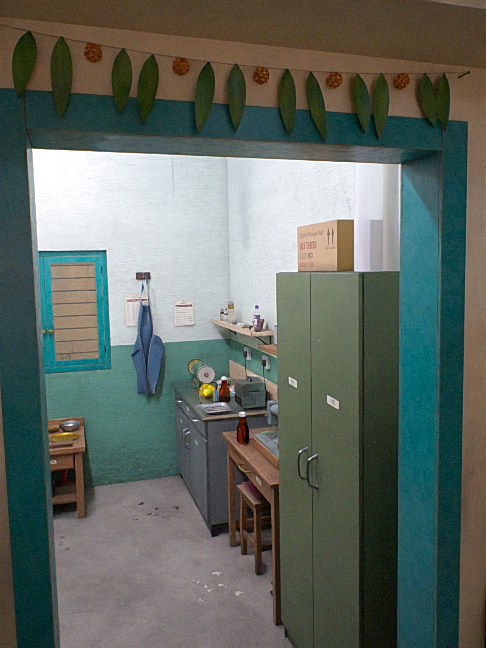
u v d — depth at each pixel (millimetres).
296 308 2252
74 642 2624
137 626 2732
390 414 1823
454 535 1368
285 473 2468
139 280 4499
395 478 1850
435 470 1349
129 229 4440
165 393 4644
